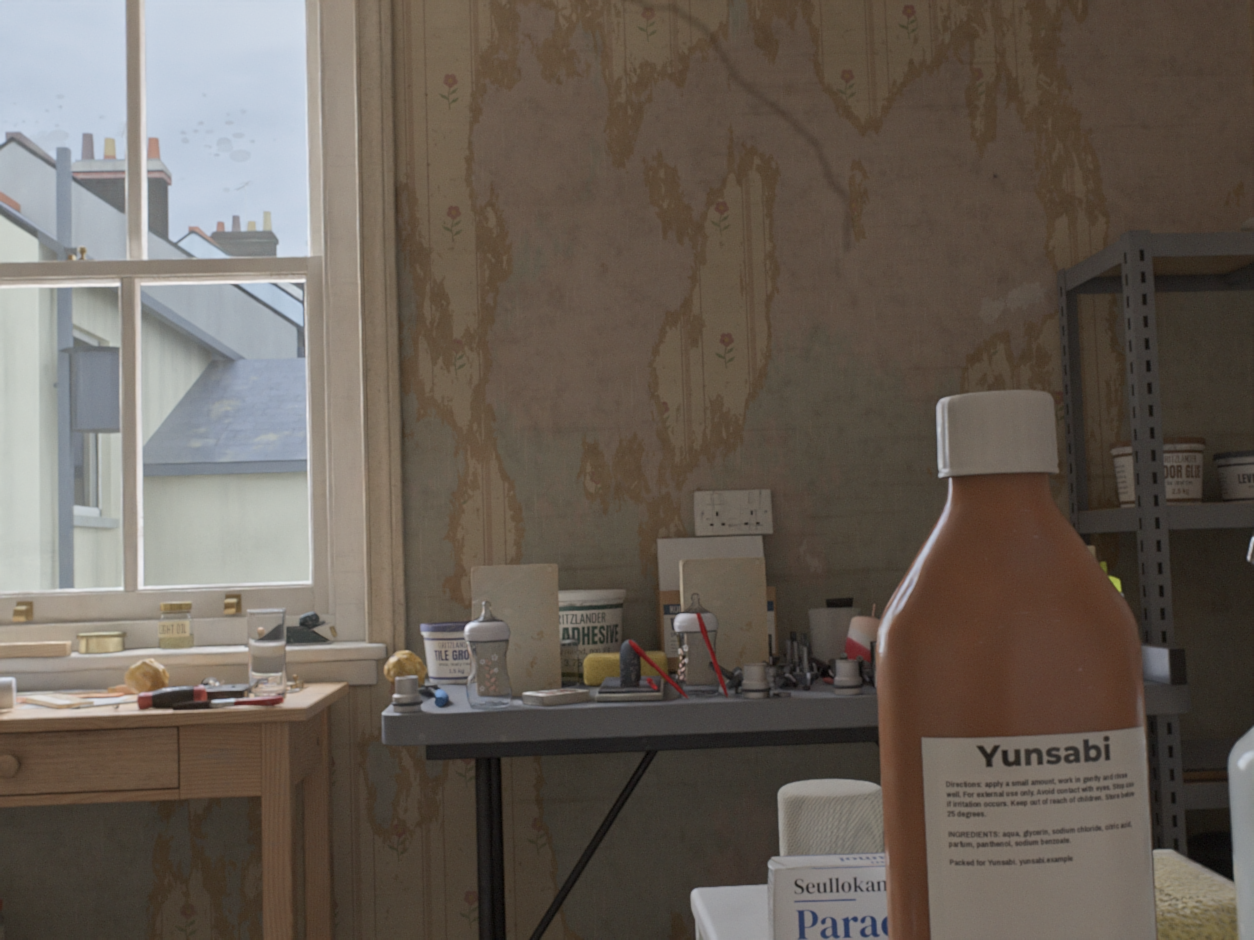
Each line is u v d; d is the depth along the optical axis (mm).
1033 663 413
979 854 409
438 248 2620
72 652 2603
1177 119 2723
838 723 1972
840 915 503
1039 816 410
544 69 2656
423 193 2626
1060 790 411
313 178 2794
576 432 2612
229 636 2652
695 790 2581
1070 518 2621
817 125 2680
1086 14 2727
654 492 2614
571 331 2625
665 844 2571
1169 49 2732
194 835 2522
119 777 2094
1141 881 418
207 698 2206
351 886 2533
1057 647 415
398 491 2564
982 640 413
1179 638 2654
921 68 2700
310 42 2812
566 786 2567
